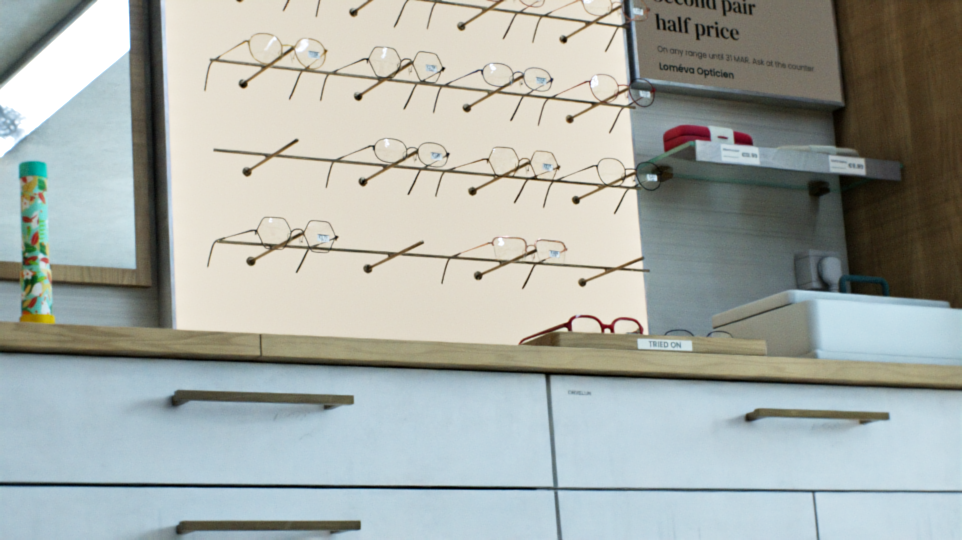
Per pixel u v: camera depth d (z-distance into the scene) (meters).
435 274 3.325
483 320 3.349
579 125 3.523
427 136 3.373
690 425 3.086
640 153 3.637
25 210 2.813
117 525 2.628
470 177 3.396
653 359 3.042
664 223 3.629
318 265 3.227
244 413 2.745
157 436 2.680
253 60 3.249
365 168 3.304
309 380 2.801
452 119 3.403
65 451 2.616
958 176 3.582
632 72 3.625
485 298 3.360
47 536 2.582
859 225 3.790
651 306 3.578
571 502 2.958
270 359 2.767
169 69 3.176
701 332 3.617
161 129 3.163
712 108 3.736
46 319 2.782
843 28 3.856
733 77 3.721
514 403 2.948
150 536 2.646
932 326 3.397
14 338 2.584
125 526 2.633
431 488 2.920
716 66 3.707
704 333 3.620
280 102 3.256
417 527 2.832
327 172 3.270
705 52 3.702
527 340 3.381
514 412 2.945
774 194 3.762
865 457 3.233
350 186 3.284
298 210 3.231
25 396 2.607
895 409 3.283
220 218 3.163
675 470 3.056
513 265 3.399
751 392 3.153
